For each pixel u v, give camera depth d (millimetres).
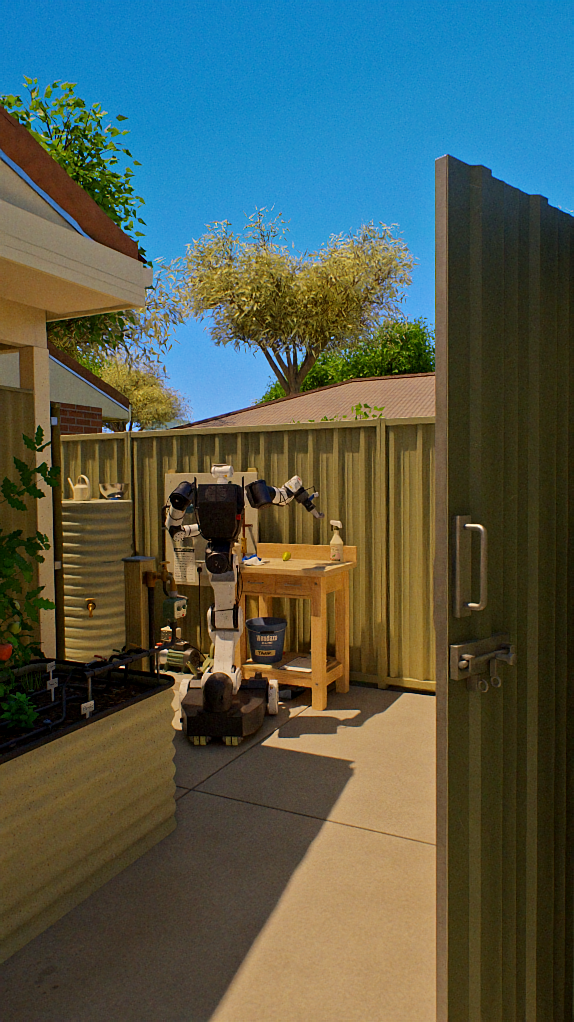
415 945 2053
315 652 4173
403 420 4457
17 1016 1795
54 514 3482
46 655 3391
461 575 1216
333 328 38707
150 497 5427
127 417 8684
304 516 4836
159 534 5385
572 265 1476
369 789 3099
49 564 3403
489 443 1266
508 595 1346
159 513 5380
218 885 2370
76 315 3300
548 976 1487
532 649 1396
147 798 2617
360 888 2344
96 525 4904
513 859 1381
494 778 1330
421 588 4459
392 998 1844
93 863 2343
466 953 1284
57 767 2197
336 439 4680
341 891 2328
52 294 2994
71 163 14966
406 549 4519
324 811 2896
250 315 36186
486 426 1258
